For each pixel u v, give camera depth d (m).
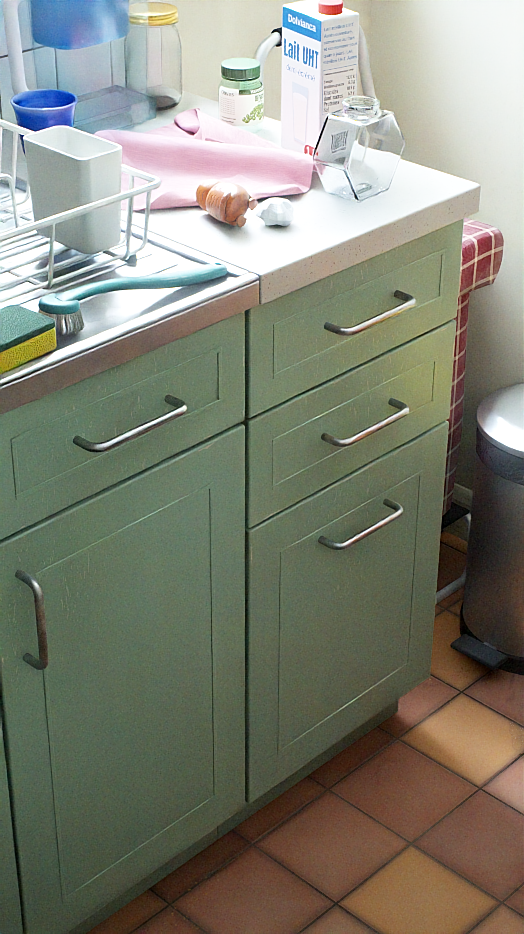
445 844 2.234
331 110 2.002
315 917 2.115
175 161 2.003
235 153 1.985
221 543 1.892
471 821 2.274
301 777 2.342
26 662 1.706
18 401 1.538
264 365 1.828
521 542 2.449
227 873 2.184
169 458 1.775
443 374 2.113
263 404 1.853
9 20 1.992
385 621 2.237
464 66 2.533
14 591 1.661
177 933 2.089
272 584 2.000
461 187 1.970
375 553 2.152
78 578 1.727
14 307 1.597
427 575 2.276
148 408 1.709
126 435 1.647
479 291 2.684
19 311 1.588
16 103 2.010
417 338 2.041
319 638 2.127
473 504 2.531
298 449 1.936
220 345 1.758
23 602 1.677
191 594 1.885
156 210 1.898
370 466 2.066
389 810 2.293
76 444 1.641
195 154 1.996
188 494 1.813
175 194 1.897
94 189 1.705
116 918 2.112
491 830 2.258
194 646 1.928
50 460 1.629
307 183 1.962
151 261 1.780
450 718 2.472
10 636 1.682
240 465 1.864
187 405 1.755
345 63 1.982
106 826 1.931
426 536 2.234
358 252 1.847
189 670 1.938
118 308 1.671
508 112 2.505
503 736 2.435
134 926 2.100
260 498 1.916
